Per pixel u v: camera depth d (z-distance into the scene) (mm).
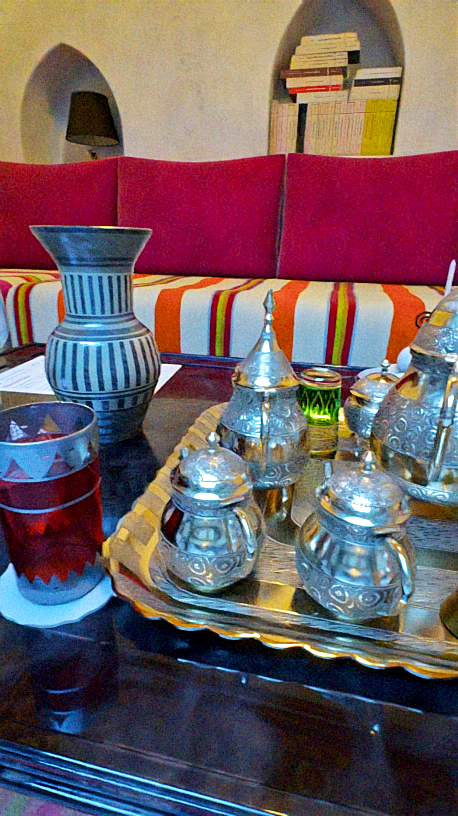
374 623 278
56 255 446
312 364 851
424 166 1638
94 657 250
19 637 261
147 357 493
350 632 271
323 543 269
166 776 192
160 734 212
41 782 202
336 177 1695
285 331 1269
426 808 186
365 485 260
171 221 1858
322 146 1828
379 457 378
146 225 1891
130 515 355
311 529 282
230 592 300
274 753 205
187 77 1848
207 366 842
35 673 240
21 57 1988
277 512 390
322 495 275
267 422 333
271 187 1816
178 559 285
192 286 1562
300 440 375
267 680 239
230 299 1308
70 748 202
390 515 253
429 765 202
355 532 255
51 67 2047
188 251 1865
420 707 230
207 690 233
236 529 283
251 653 258
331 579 262
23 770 202
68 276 457
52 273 1896
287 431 367
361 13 1824
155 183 1865
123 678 238
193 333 1342
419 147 1726
